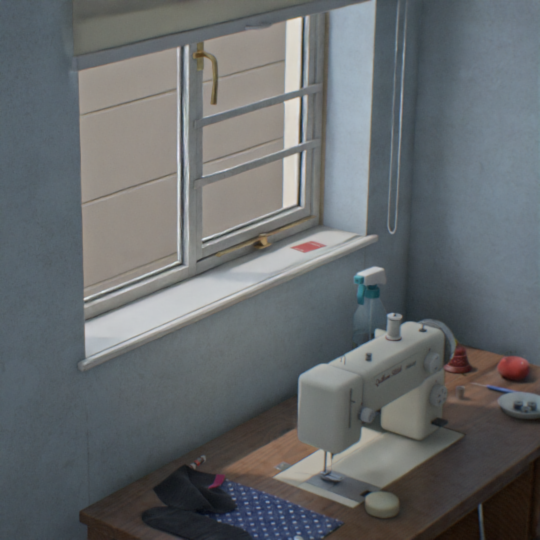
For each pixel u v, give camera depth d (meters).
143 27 2.595
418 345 2.836
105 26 2.522
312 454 2.872
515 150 3.226
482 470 2.801
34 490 2.666
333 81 3.276
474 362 3.277
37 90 2.459
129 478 2.866
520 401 3.049
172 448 2.950
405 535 2.580
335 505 2.682
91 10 2.489
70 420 2.699
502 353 3.378
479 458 2.847
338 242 3.280
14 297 2.522
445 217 3.389
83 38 2.489
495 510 3.047
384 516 2.632
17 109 2.434
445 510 2.660
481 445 2.899
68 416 2.693
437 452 2.874
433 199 3.398
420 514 2.648
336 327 3.312
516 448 2.885
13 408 2.579
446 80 3.297
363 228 3.322
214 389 3.014
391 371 2.767
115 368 2.764
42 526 2.704
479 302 3.385
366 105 3.234
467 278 3.390
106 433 2.785
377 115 3.253
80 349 2.678
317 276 3.210
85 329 2.821
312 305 3.220
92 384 2.724
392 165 3.343
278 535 2.582
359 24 3.193
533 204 3.229
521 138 3.209
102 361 2.703
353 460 2.846
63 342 2.640
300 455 2.869
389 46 3.230
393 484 2.754
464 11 3.224
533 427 2.970
